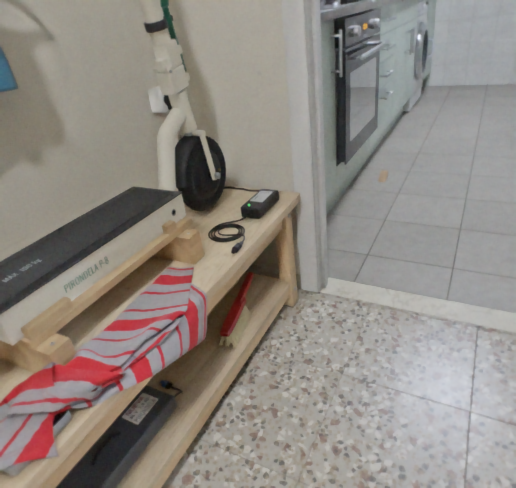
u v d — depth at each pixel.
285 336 1.359
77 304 0.763
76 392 0.642
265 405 1.137
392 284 1.537
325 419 1.080
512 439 0.982
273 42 1.183
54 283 0.735
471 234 1.777
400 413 1.072
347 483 0.933
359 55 1.699
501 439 0.984
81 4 1.050
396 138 3.004
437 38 4.160
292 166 1.344
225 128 1.392
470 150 2.637
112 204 0.983
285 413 1.108
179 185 1.106
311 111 1.228
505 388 1.102
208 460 1.017
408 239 1.797
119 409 0.767
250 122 1.338
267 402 1.145
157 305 0.875
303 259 1.493
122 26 1.173
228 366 1.126
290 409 1.117
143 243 0.920
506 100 3.575
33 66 0.962
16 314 0.679
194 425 0.994
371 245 1.786
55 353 0.691
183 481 0.978
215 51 1.277
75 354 0.715
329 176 1.829
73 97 1.066
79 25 1.053
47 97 1.003
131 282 0.971
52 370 0.690
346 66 1.692
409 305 1.427
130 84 1.227
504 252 1.637
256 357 1.293
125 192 1.046
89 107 1.112
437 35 4.148
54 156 1.041
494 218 1.873
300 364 1.249
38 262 0.777
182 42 1.314
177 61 1.019
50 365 0.682
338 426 1.059
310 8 1.119
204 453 1.034
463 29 4.029
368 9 1.903
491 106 3.463
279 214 1.199
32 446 0.595
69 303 0.745
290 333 1.368
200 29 1.266
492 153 2.553
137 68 1.243
